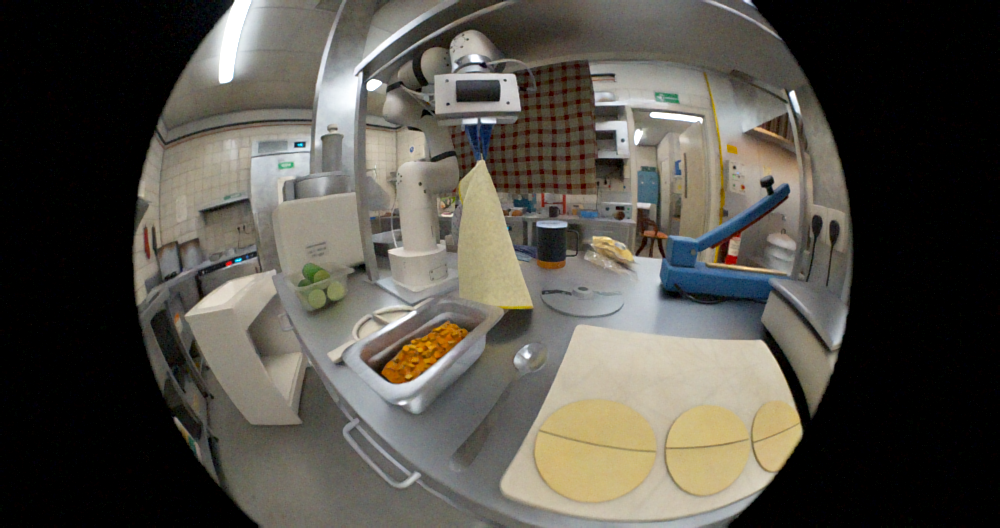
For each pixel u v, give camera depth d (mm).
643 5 147
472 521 399
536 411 181
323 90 631
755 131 848
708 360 163
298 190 483
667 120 2663
